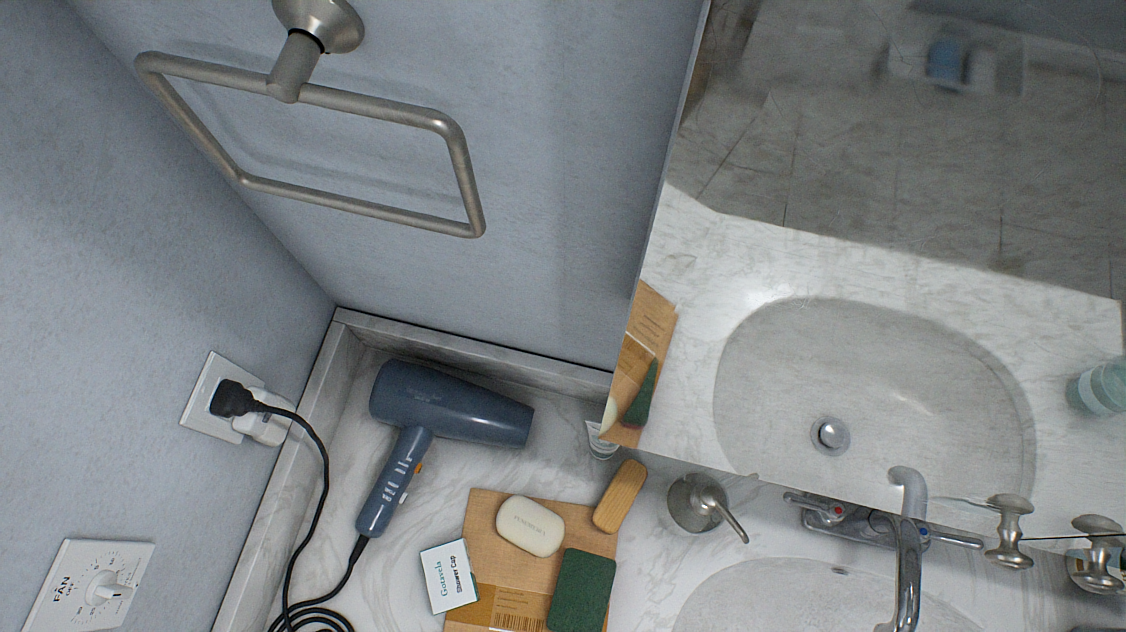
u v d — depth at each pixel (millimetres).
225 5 364
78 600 515
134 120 469
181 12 379
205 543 689
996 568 848
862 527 837
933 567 849
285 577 848
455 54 355
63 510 487
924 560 852
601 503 842
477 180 475
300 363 808
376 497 840
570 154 416
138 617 605
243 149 521
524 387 932
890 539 848
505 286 657
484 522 866
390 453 901
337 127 455
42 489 463
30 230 409
